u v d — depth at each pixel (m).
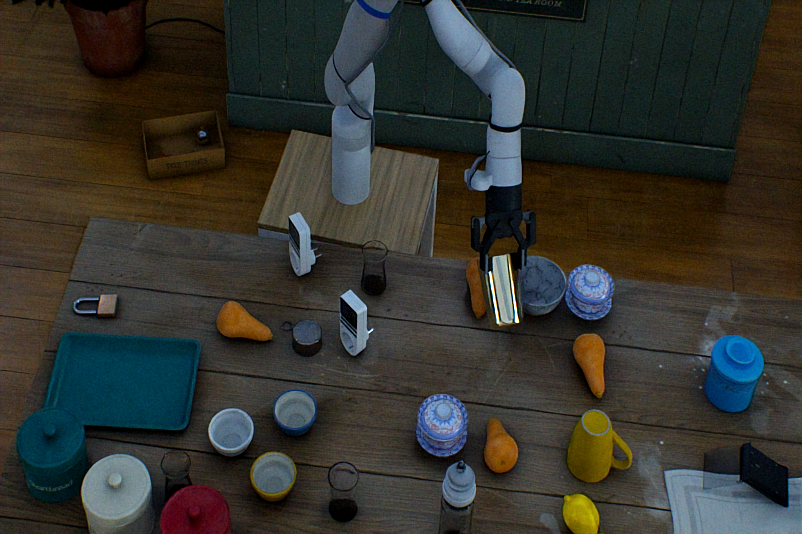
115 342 2.627
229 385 2.578
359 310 2.545
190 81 4.475
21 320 3.748
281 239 2.846
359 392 2.578
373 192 2.983
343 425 2.524
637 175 4.244
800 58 4.681
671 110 4.097
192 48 4.594
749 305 2.768
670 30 3.910
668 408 2.580
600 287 2.674
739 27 3.876
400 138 4.277
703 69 3.986
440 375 2.614
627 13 3.890
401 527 2.379
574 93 4.099
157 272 2.769
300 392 2.518
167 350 2.627
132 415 2.520
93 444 2.474
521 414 2.557
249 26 4.078
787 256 4.027
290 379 2.594
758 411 2.583
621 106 4.113
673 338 2.700
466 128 4.219
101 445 2.474
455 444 2.474
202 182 4.150
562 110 4.146
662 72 4.010
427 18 3.983
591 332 2.703
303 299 2.734
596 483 2.457
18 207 4.047
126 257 2.795
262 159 4.230
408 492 2.429
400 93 4.177
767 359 2.672
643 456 2.502
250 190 4.134
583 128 4.182
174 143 4.259
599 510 2.418
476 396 2.582
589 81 4.063
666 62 3.985
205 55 4.571
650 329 2.714
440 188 4.171
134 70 4.496
